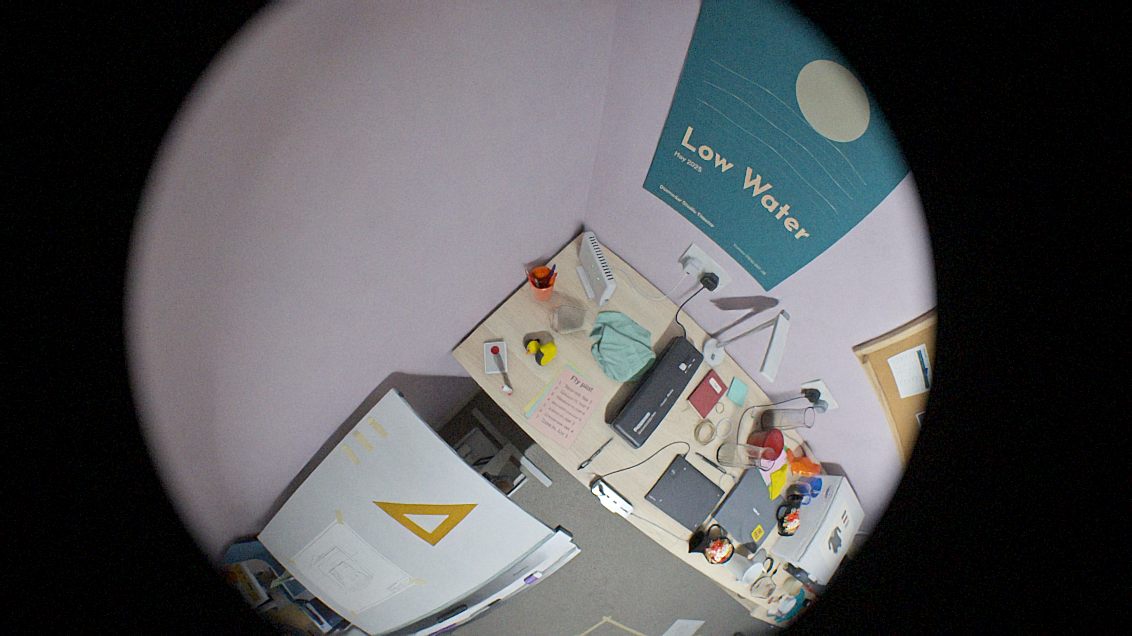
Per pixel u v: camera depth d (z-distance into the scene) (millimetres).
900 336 165
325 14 82
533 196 581
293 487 527
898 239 128
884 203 132
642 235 740
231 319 202
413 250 424
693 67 275
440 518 518
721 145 360
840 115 126
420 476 534
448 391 1086
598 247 724
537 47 272
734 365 725
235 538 310
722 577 446
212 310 170
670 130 421
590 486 634
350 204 274
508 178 474
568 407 716
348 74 154
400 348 592
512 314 825
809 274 361
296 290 279
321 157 201
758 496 531
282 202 195
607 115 507
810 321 412
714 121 333
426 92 236
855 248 230
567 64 333
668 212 601
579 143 548
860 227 202
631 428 621
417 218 382
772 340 415
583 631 837
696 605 809
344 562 428
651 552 1049
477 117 319
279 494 474
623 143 542
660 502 589
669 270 753
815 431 531
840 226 240
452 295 620
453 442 1360
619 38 318
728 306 640
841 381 375
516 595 480
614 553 1073
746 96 247
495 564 508
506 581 492
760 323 568
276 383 323
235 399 249
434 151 315
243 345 234
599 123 537
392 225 353
